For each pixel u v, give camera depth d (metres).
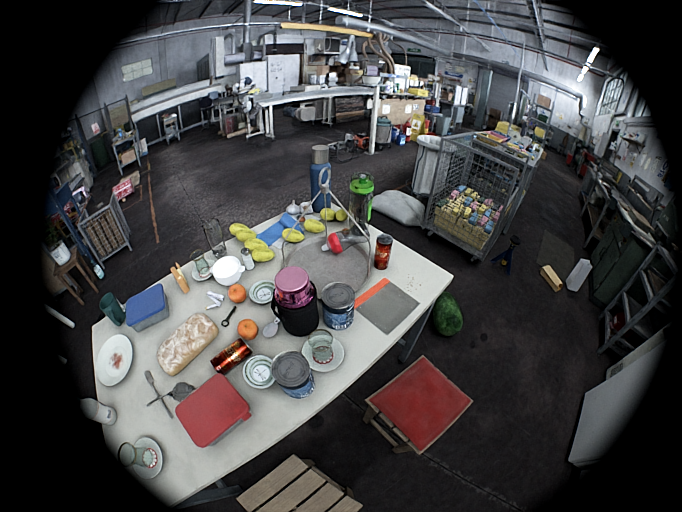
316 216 1.100
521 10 4.450
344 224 1.066
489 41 7.457
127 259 1.737
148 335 0.557
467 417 1.055
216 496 0.446
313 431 0.998
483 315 1.613
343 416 1.081
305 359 0.499
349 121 5.763
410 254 0.946
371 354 0.632
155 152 4.704
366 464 0.870
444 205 2.045
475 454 0.868
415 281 0.843
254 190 2.782
